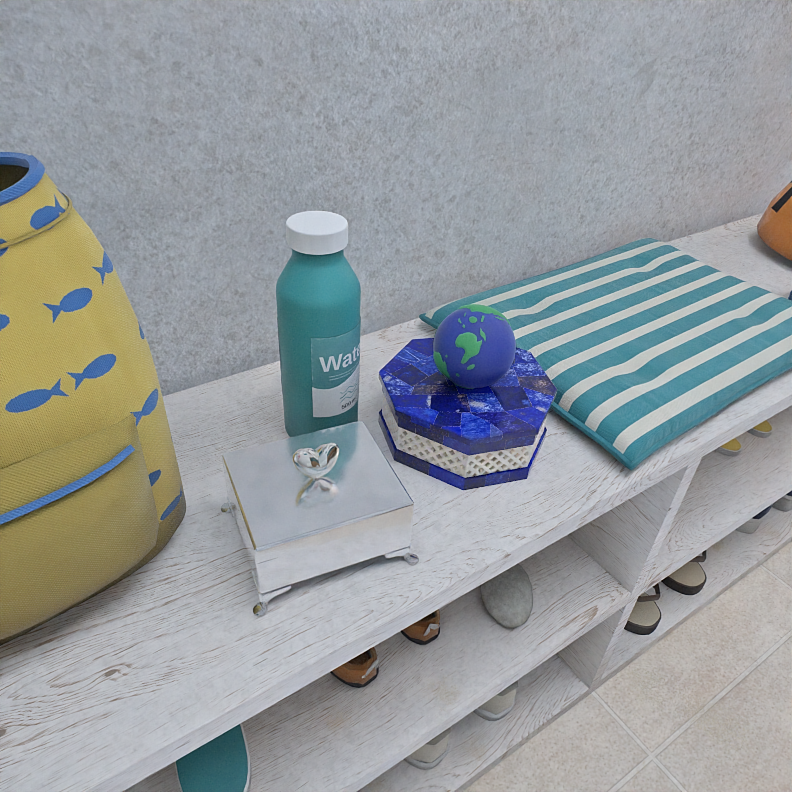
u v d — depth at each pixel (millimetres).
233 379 664
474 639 695
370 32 577
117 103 494
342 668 635
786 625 1006
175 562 481
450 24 617
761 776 826
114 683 406
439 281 793
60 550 369
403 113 640
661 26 777
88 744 376
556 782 807
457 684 654
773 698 910
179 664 418
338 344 521
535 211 824
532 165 778
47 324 346
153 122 515
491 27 645
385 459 490
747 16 856
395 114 635
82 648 423
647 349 683
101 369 377
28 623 385
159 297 597
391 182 675
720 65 878
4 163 357
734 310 766
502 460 551
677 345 693
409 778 781
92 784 360
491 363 527
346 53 575
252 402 636
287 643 434
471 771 791
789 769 834
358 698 637
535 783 804
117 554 404
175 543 495
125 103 497
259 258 635
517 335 692
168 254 580
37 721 385
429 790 771
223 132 551
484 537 516
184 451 576
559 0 673
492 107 698
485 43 650
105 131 500
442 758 785
